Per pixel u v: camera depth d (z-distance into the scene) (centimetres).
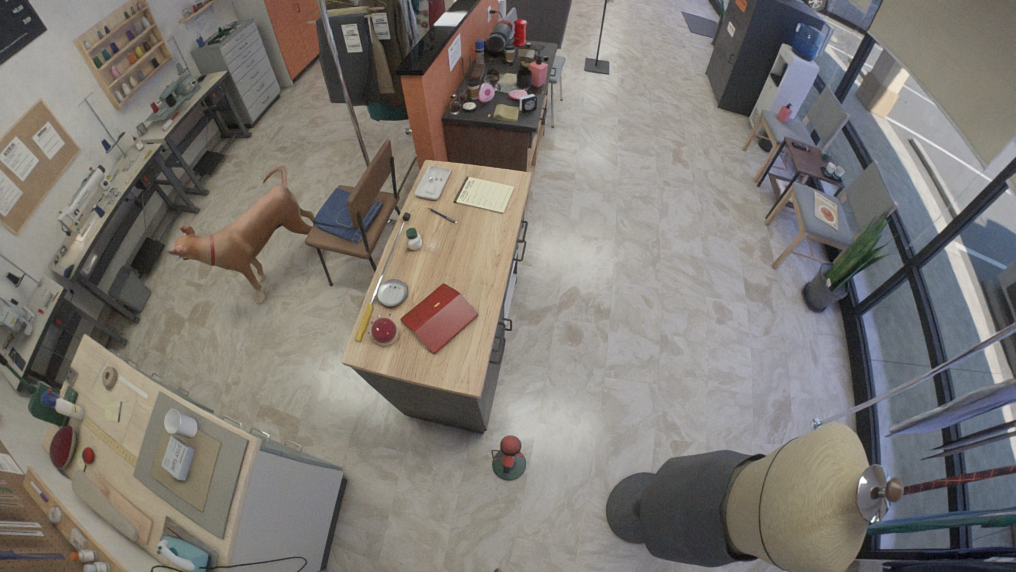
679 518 97.5
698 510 90.1
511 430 189.8
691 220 262.5
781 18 241.3
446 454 182.5
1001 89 76.3
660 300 229.1
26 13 85.3
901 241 162.7
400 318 126.3
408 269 136.1
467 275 135.2
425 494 171.2
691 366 207.0
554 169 284.5
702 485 95.0
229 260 186.6
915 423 92.8
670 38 428.0
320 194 271.9
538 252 245.9
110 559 46.8
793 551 50.5
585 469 179.0
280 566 107.1
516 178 159.3
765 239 256.0
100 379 101.4
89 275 188.5
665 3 510.4
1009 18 62.5
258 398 191.2
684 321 221.8
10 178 107.8
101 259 193.7
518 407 196.2
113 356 107.6
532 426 191.0
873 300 189.6
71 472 77.9
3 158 100.0
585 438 187.5
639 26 441.4
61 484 69.1
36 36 97.2
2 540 28.4
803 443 62.8
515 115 188.9
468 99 197.7
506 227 146.0
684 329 219.1
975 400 66.2
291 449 152.2
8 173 105.7
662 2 511.7
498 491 173.3
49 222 145.1
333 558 149.0
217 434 97.3
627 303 228.0
